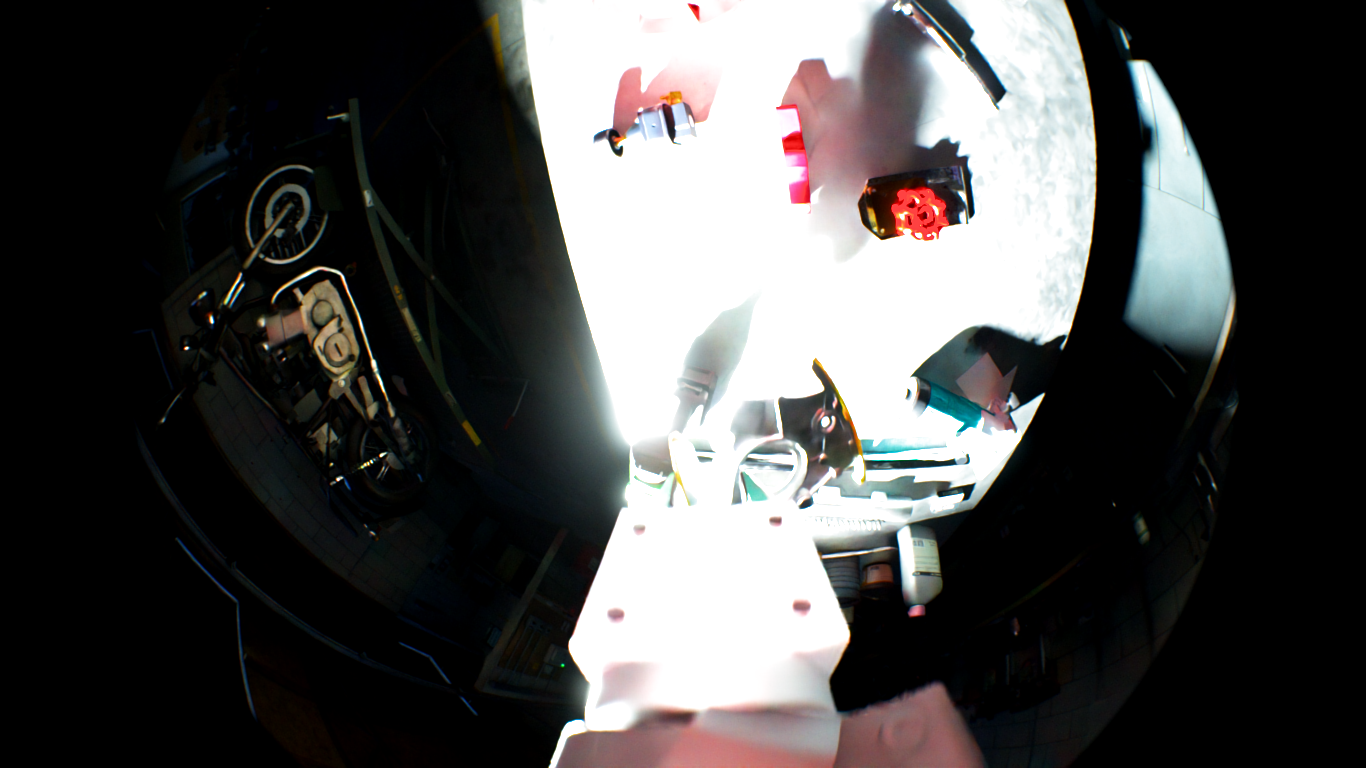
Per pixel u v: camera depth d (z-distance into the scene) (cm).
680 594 8.2
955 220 25.9
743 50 23.0
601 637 6.5
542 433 236.7
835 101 23.9
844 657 394.2
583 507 296.8
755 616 7.0
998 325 30.2
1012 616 74.5
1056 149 13.8
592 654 6.0
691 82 26.8
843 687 308.6
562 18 22.8
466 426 149.4
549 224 133.9
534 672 242.0
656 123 26.7
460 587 528.6
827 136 26.6
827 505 53.6
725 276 39.8
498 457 298.1
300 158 48.4
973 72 13.9
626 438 206.1
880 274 33.4
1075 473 78.6
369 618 258.4
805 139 27.6
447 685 173.3
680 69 26.0
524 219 135.4
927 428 35.7
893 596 267.4
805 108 25.5
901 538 56.5
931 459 42.4
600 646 6.2
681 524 11.7
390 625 304.4
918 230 26.1
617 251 41.8
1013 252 24.5
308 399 73.4
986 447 31.8
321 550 146.1
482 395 236.6
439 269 171.0
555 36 24.6
